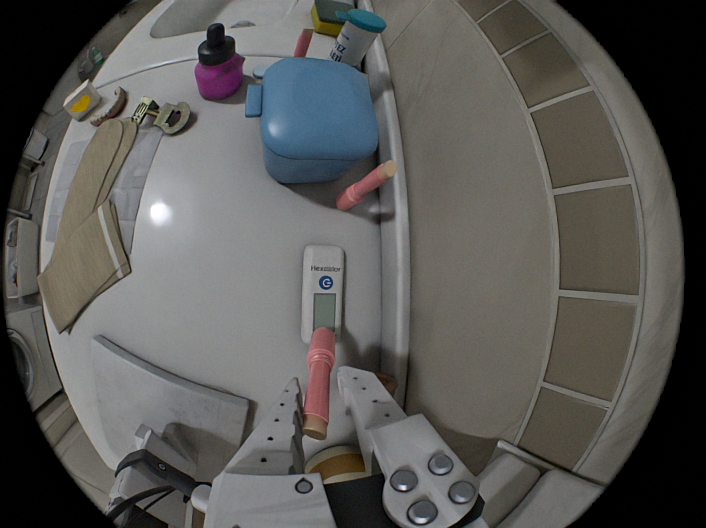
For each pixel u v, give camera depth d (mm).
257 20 259
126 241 131
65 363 82
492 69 80
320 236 198
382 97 187
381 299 222
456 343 145
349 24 105
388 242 203
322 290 182
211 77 119
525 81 63
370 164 215
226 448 148
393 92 186
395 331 194
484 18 58
